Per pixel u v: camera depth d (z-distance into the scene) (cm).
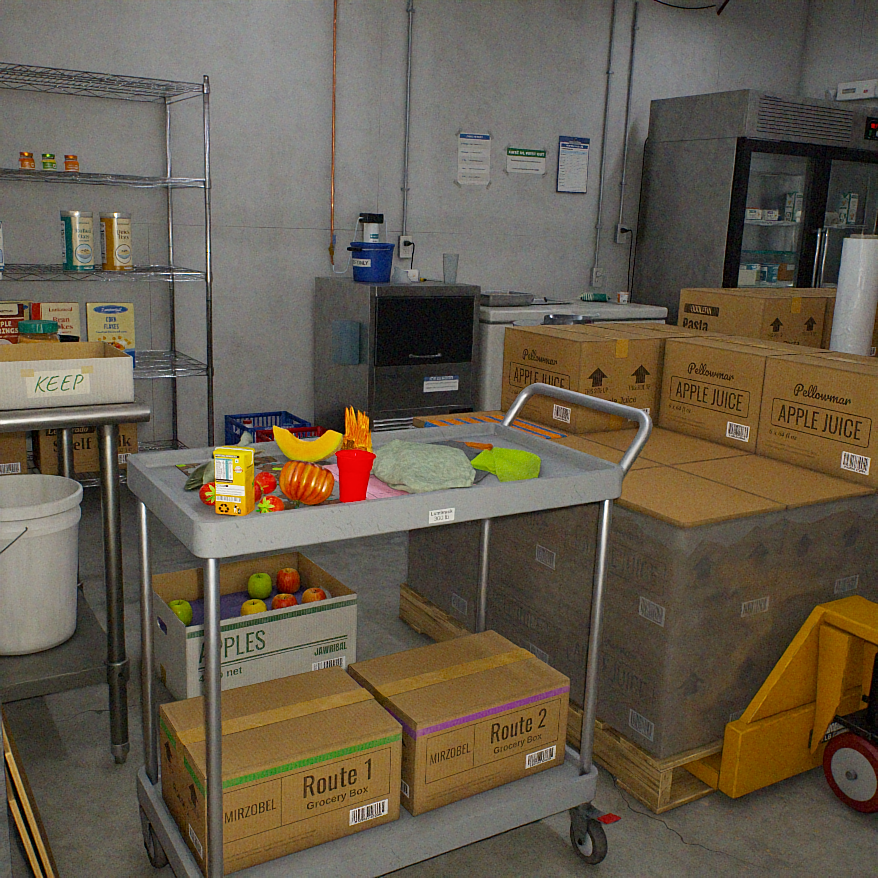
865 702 234.8
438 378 475.6
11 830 203.4
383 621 315.8
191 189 462.4
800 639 224.3
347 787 176.4
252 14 459.9
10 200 423.1
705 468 252.5
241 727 176.8
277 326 499.6
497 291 526.0
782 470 253.6
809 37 647.9
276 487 170.1
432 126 521.3
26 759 229.5
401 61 504.2
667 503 219.1
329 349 489.3
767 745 221.4
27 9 411.1
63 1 417.5
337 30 483.0
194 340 478.6
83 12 422.4
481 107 534.4
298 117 482.0
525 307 504.6
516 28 535.3
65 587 229.5
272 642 261.3
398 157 514.8
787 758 226.6
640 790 221.5
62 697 259.0
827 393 248.3
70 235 387.7
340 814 176.9
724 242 545.3
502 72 536.6
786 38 642.4
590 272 598.2
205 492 157.2
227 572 293.3
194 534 143.5
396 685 195.0
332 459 191.8
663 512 212.0
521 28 536.9
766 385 264.9
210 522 142.4
